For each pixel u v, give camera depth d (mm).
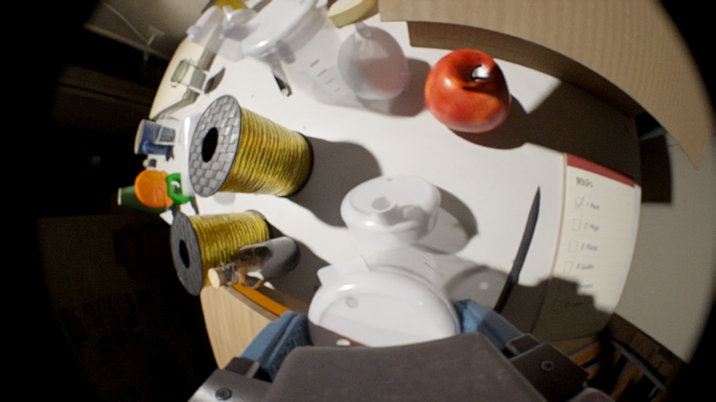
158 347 1064
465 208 168
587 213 129
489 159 162
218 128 106
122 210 1028
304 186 199
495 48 138
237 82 232
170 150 294
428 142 173
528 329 151
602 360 412
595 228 126
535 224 152
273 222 212
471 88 110
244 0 254
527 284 153
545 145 147
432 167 173
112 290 635
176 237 125
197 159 113
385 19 66
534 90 146
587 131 131
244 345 204
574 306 130
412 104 176
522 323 153
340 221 193
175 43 303
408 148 178
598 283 122
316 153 198
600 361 418
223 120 105
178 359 1265
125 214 1016
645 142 357
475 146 164
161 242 1406
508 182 158
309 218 200
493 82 105
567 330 130
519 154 154
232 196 229
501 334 52
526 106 150
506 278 159
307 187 200
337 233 194
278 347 54
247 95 224
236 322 203
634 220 110
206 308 223
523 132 152
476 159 164
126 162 2299
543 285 149
